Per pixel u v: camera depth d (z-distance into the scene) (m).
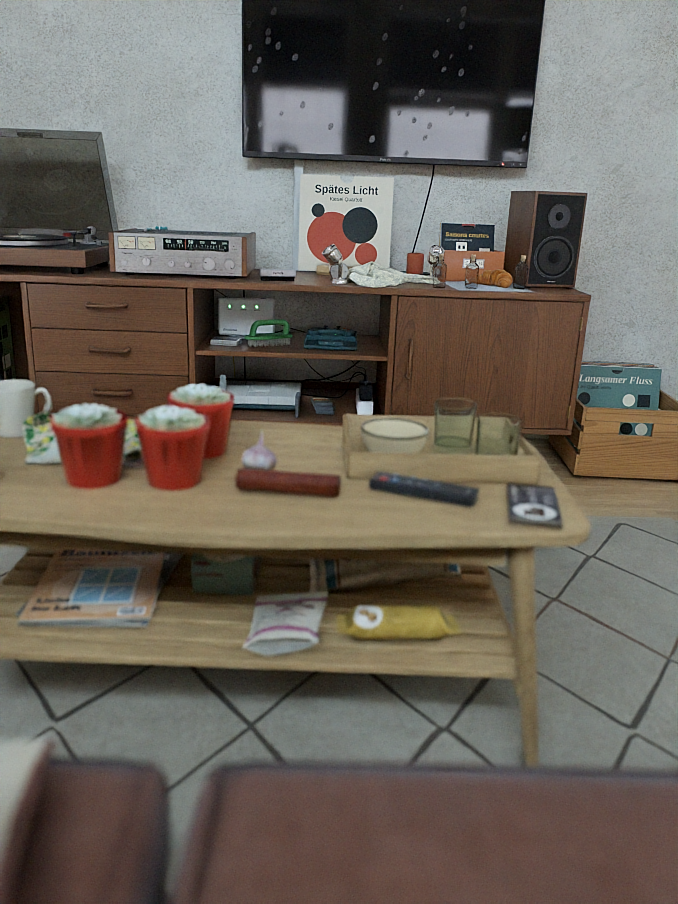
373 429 1.417
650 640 1.596
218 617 1.316
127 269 2.314
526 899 0.515
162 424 1.175
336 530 1.084
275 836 0.561
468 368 2.355
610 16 2.489
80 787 0.603
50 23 2.476
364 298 2.776
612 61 2.532
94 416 1.178
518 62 2.453
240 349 2.381
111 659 1.198
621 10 2.484
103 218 2.674
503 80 2.469
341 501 1.188
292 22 2.408
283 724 1.301
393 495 1.220
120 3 2.460
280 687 1.398
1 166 2.615
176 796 1.138
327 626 1.304
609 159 2.632
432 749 1.255
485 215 2.687
